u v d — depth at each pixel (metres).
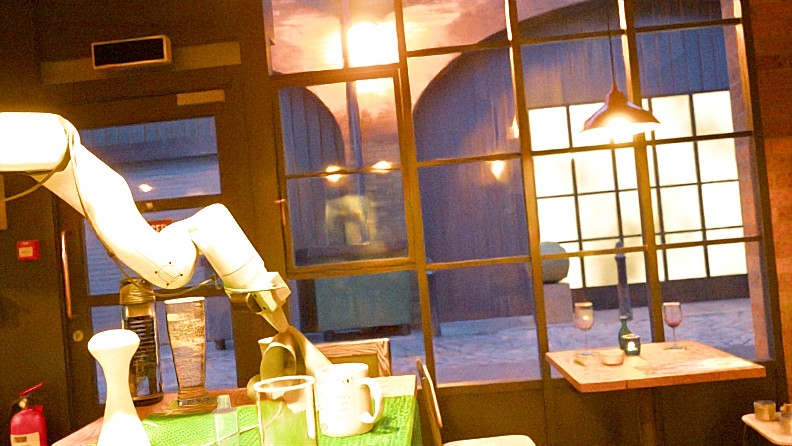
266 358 1.255
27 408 3.195
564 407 3.167
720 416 3.126
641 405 2.635
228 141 3.288
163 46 3.209
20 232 3.320
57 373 3.300
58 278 3.297
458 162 3.212
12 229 3.323
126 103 3.321
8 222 3.324
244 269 1.193
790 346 3.092
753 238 3.129
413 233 3.232
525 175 3.175
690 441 3.132
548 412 3.155
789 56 3.109
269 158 3.245
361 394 1.061
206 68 3.269
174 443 1.066
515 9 3.188
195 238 1.169
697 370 2.382
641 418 2.639
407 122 3.210
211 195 3.296
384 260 3.238
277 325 1.268
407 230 3.233
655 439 2.621
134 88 3.282
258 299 1.207
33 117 1.013
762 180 3.113
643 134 3.146
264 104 3.250
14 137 0.990
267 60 3.256
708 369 2.382
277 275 1.218
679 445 3.135
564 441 3.165
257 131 3.250
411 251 3.231
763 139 3.115
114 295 3.312
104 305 3.320
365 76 3.254
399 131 3.242
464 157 3.210
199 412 1.273
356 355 2.812
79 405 3.315
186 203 3.297
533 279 3.168
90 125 3.330
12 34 3.336
